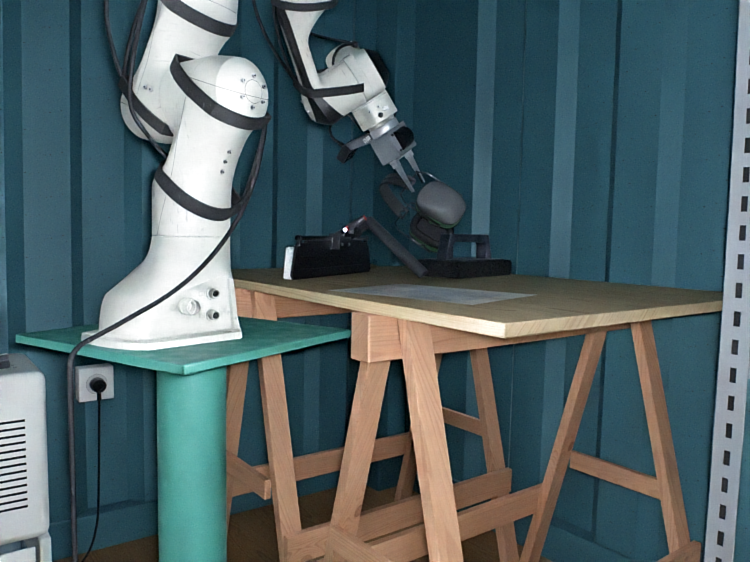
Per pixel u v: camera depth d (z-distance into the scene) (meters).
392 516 1.382
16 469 1.191
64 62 1.520
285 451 1.279
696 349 1.371
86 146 1.598
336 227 2.028
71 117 1.544
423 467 0.899
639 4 1.411
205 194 0.877
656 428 1.254
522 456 1.720
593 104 1.554
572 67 1.588
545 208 1.636
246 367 1.432
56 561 1.578
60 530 1.585
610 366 1.500
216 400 0.921
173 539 0.915
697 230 1.362
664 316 0.939
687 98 1.369
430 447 0.904
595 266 1.565
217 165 0.875
